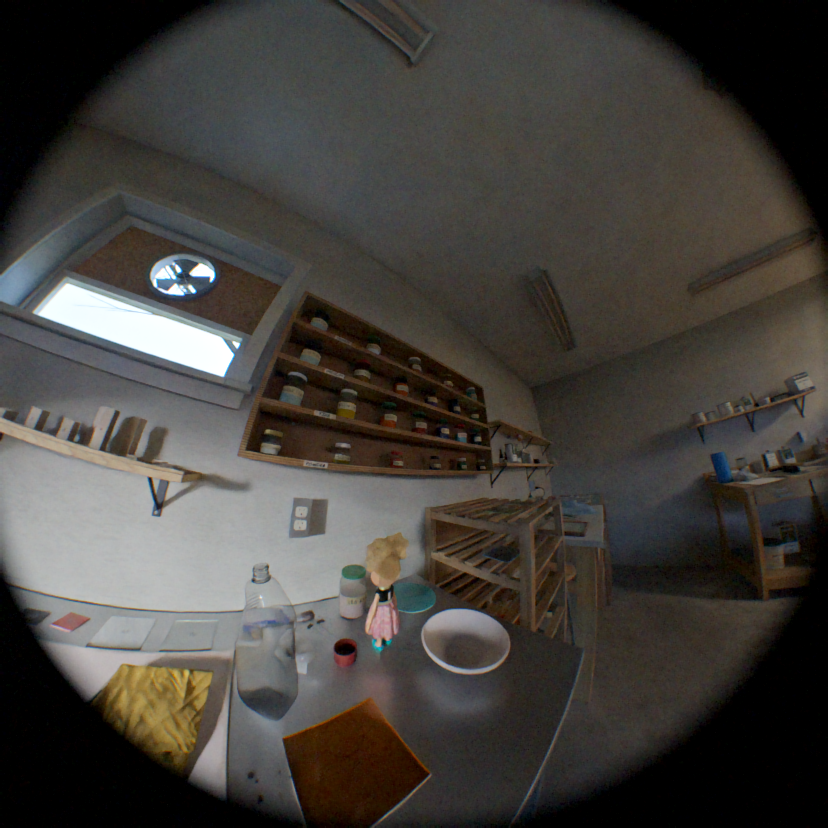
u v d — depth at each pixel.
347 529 0.550
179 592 0.217
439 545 0.695
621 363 1.795
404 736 0.091
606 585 0.856
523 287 1.247
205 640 0.163
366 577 0.522
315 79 0.287
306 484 0.522
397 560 0.361
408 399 0.767
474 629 0.297
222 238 0.536
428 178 0.691
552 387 2.517
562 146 0.452
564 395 2.345
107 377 0.234
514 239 0.936
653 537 1.077
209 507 0.339
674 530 0.945
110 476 0.201
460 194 0.751
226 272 0.617
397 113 0.436
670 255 0.689
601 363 2.006
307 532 0.438
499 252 1.030
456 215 0.855
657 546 1.014
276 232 0.693
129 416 0.262
